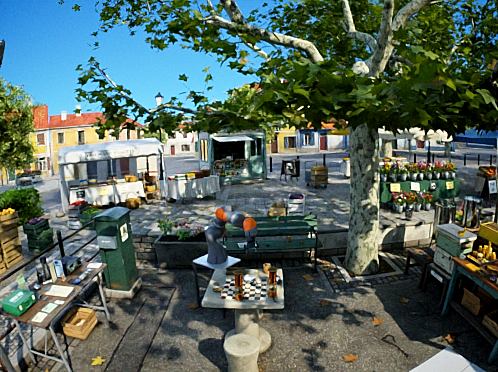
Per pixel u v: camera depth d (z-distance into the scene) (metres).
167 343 2.807
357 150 4.216
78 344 2.545
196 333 3.027
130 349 2.629
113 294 3.678
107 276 3.669
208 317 3.366
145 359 2.498
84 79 3.826
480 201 3.171
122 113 4.985
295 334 2.968
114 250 3.609
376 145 4.124
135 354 2.557
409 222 5.048
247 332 2.728
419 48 2.170
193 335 2.986
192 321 3.268
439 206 4.091
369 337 2.732
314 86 2.207
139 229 5.293
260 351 2.667
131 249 3.958
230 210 3.146
